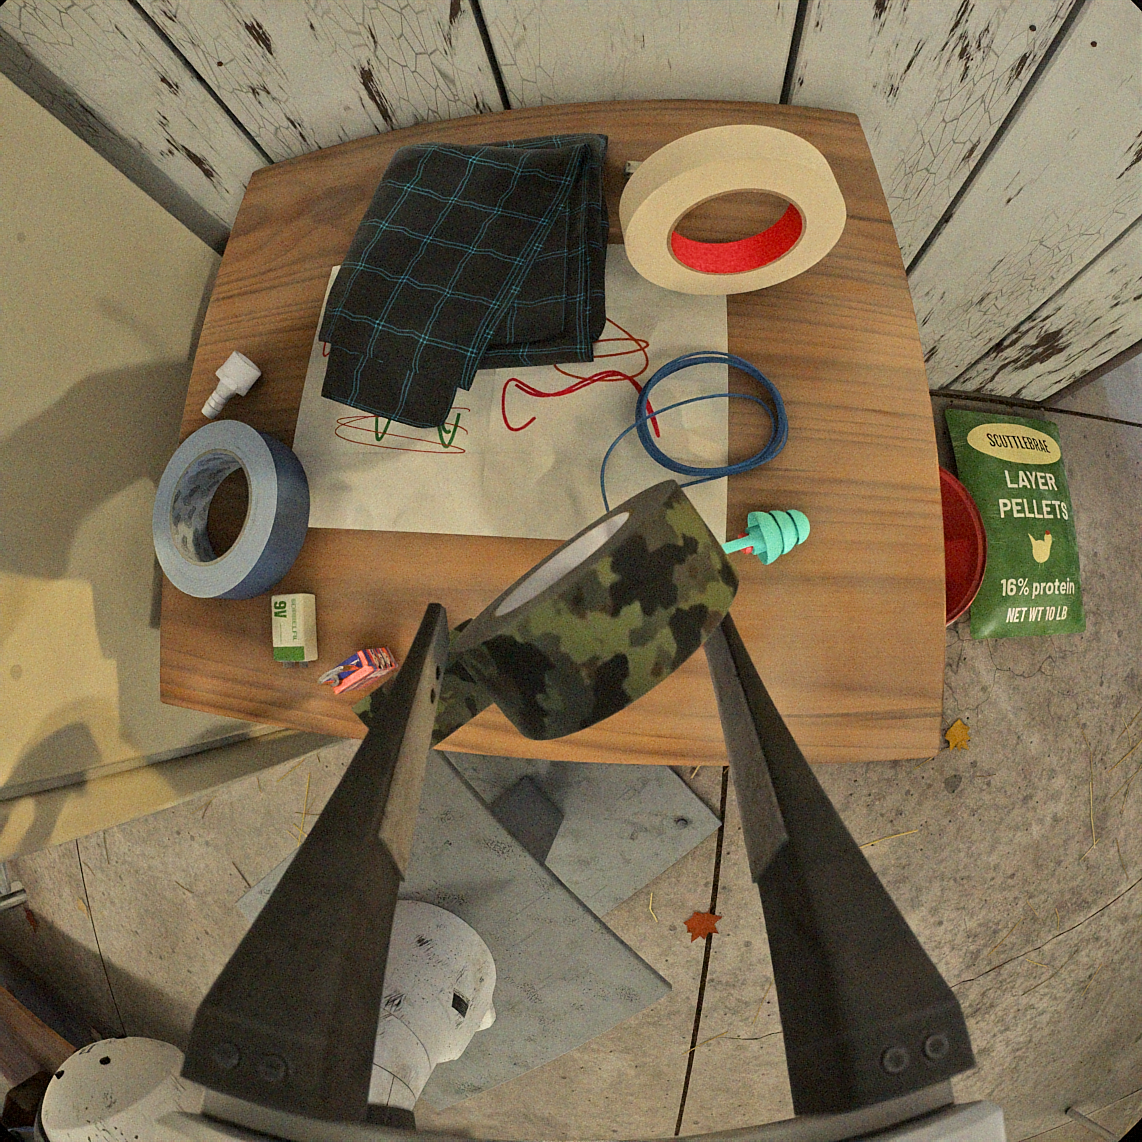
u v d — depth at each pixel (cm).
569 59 32.8
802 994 7.1
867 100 32.6
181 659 36.4
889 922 7.1
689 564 13.1
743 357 32.7
